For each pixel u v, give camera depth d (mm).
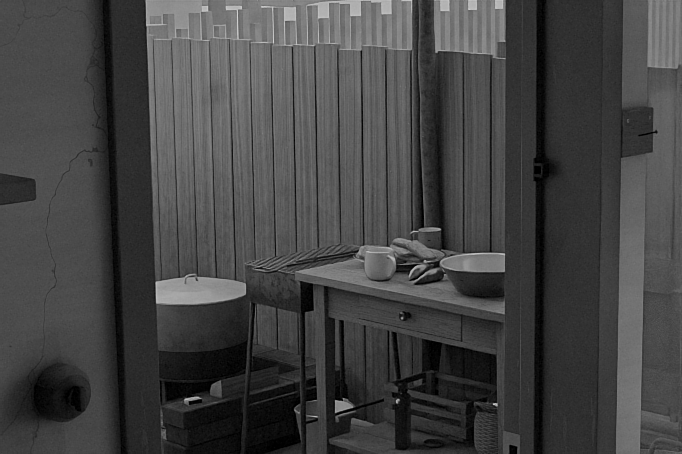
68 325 1717
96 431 1760
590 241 2367
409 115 5679
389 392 5406
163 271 6850
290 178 6181
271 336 6391
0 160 1633
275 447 5795
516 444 2526
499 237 5452
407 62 5650
